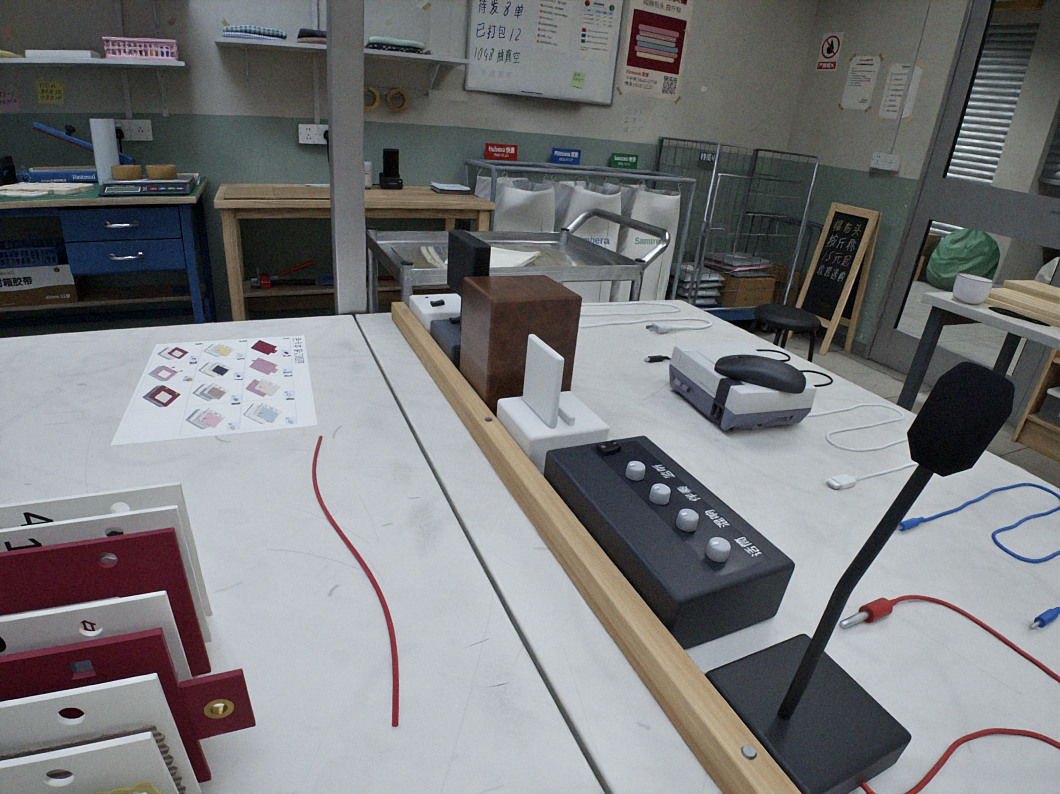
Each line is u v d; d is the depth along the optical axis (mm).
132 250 2000
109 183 1927
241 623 387
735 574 396
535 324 645
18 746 200
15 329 2470
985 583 485
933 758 331
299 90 2555
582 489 477
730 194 3772
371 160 2816
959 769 324
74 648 219
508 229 2835
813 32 3471
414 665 372
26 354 743
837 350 3533
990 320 1473
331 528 488
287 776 296
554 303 643
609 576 421
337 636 386
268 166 2640
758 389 684
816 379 905
